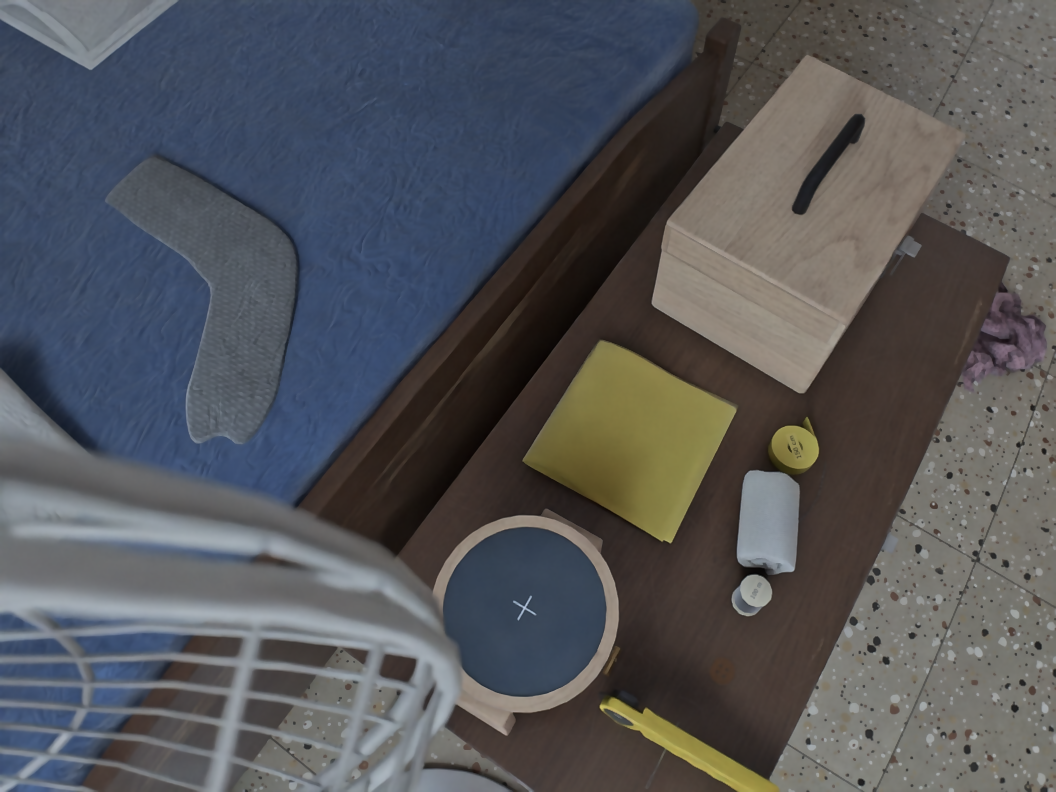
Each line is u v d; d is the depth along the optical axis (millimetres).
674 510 791
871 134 833
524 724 704
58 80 982
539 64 979
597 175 914
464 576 666
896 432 836
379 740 231
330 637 170
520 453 825
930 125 840
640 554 775
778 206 787
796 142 827
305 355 784
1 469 57
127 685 197
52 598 56
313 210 873
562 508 797
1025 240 1507
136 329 802
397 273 830
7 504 694
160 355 788
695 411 842
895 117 845
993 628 1165
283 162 906
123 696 647
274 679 821
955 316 904
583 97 950
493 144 915
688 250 792
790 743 1096
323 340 792
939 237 957
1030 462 1291
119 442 743
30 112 956
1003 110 1675
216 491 79
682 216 781
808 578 764
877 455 824
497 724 623
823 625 743
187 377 776
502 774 1079
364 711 108
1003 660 1142
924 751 1086
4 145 930
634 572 767
